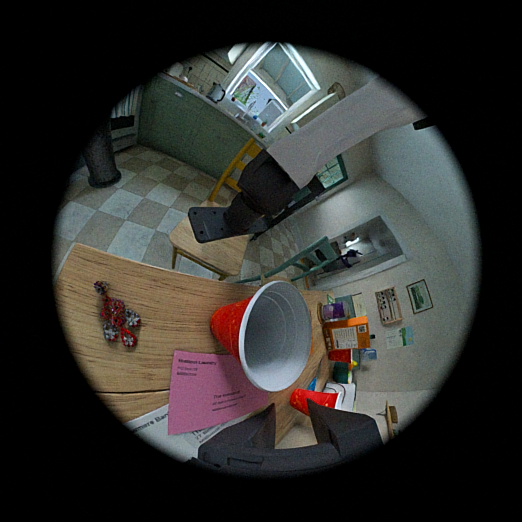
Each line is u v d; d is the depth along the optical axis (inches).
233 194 57.82
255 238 50.73
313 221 93.85
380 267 44.79
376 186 48.65
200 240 5.41
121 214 13.04
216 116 18.75
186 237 15.02
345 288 60.85
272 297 3.84
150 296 2.86
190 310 4.04
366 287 49.95
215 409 2.01
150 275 3.12
